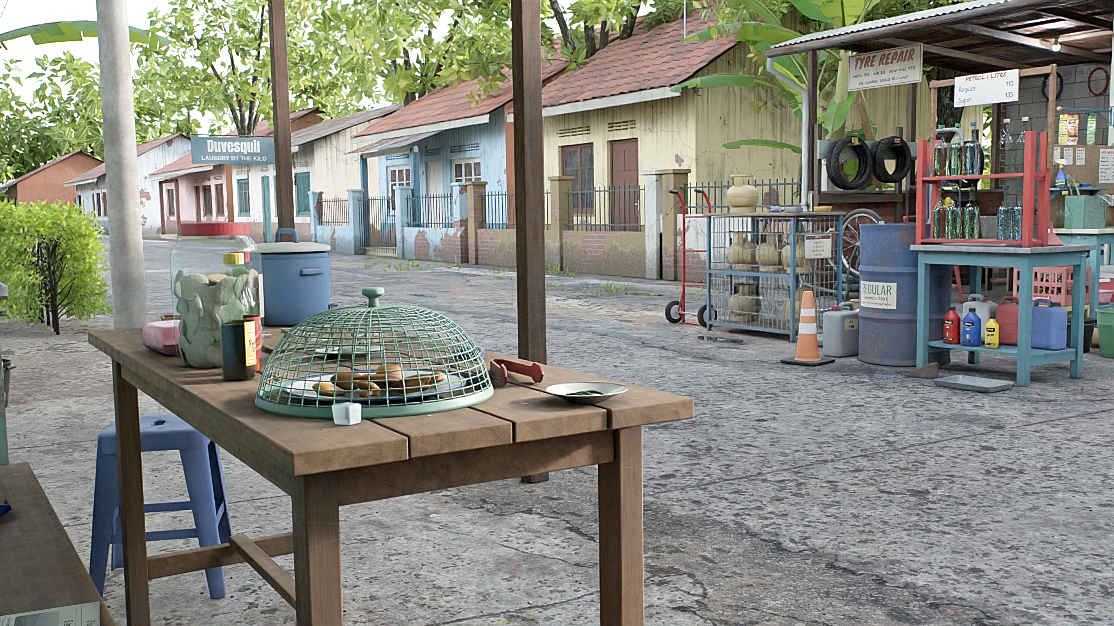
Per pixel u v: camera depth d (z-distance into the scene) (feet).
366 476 4.632
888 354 22.193
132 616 8.516
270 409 4.964
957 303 35.590
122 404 8.348
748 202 28.196
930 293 21.917
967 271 43.156
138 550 8.498
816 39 36.573
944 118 52.249
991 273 40.570
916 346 22.001
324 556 4.528
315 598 4.522
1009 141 43.541
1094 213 25.818
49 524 6.730
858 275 33.169
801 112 45.383
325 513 4.515
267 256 8.624
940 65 41.534
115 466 9.297
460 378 5.047
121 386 8.333
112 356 7.624
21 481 7.829
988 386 19.566
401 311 5.173
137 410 8.409
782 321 28.385
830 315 23.579
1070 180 26.828
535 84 12.793
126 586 8.571
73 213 30.585
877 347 22.350
